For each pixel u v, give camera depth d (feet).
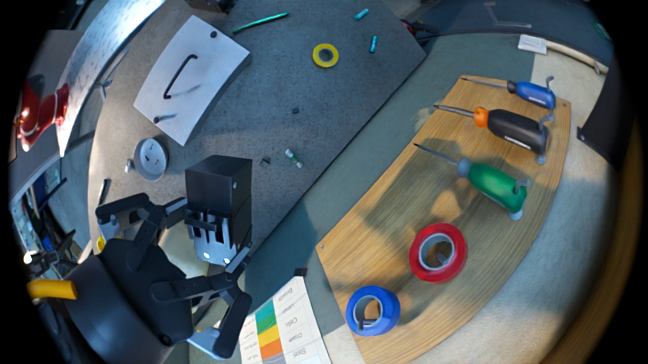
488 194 0.466
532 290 0.254
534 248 0.328
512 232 0.412
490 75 0.789
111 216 0.227
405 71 1.484
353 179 1.329
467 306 0.405
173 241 0.930
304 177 1.644
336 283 0.876
